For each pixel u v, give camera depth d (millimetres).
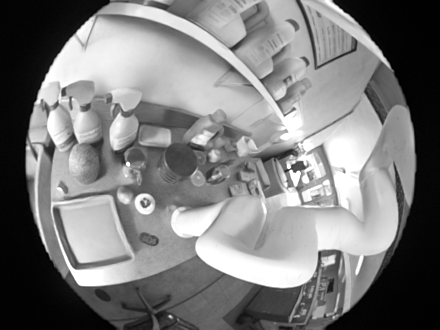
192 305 587
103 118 264
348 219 85
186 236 352
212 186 563
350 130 1480
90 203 166
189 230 291
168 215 355
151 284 540
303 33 145
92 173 165
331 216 110
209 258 128
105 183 233
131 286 379
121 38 78
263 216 199
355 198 1937
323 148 5470
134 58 165
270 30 119
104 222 182
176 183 408
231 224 163
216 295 850
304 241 95
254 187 834
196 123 469
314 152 6374
